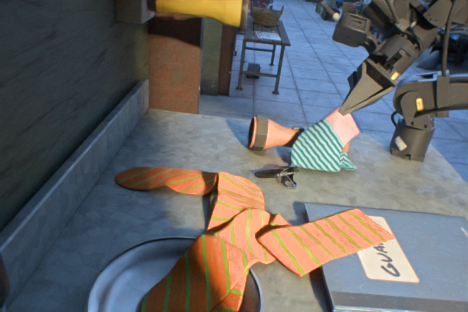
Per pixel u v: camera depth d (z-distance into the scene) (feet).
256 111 9.665
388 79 1.808
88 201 1.539
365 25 1.908
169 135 2.143
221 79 10.282
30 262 1.162
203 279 1.184
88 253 1.289
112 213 1.488
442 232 1.505
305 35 19.986
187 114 2.435
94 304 1.034
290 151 2.118
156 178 1.722
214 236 1.315
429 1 19.107
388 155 2.199
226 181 1.619
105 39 1.734
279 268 1.316
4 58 1.020
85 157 1.499
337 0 32.801
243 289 1.151
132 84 2.250
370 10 1.955
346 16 1.913
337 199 1.736
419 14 1.904
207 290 1.152
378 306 1.144
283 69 13.524
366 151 2.217
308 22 24.215
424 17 1.925
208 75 10.100
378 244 1.400
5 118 1.055
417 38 1.897
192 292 1.140
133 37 2.159
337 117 1.890
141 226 1.437
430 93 1.979
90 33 1.560
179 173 1.763
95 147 1.595
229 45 9.836
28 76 1.144
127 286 1.156
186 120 2.350
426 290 1.221
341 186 1.841
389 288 1.213
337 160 1.903
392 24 1.939
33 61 1.162
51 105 1.306
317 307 1.185
